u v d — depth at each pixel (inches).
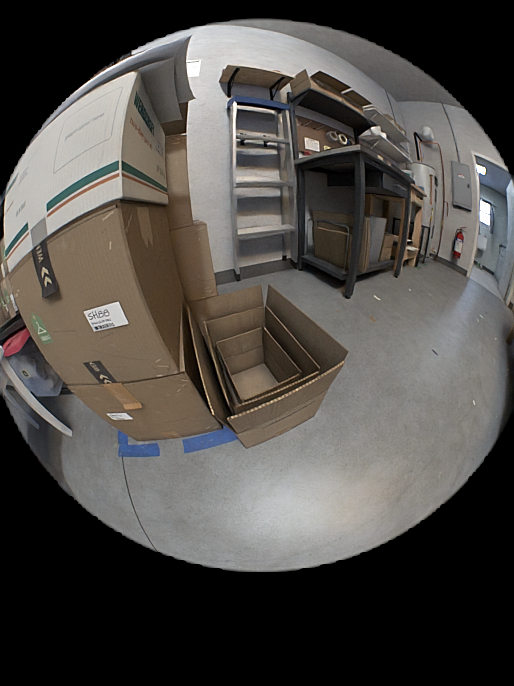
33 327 3.84
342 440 13.47
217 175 35.98
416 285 44.03
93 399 7.83
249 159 36.75
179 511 5.43
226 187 38.42
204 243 19.92
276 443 14.43
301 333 16.48
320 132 37.64
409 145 52.32
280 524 5.16
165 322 9.91
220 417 8.75
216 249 45.08
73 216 3.85
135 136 4.50
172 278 14.94
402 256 45.35
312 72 21.59
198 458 12.38
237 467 11.84
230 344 19.80
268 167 39.69
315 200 50.10
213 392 10.88
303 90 21.86
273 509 7.09
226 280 50.25
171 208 16.40
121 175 4.29
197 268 20.93
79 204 3.78
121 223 5.23
